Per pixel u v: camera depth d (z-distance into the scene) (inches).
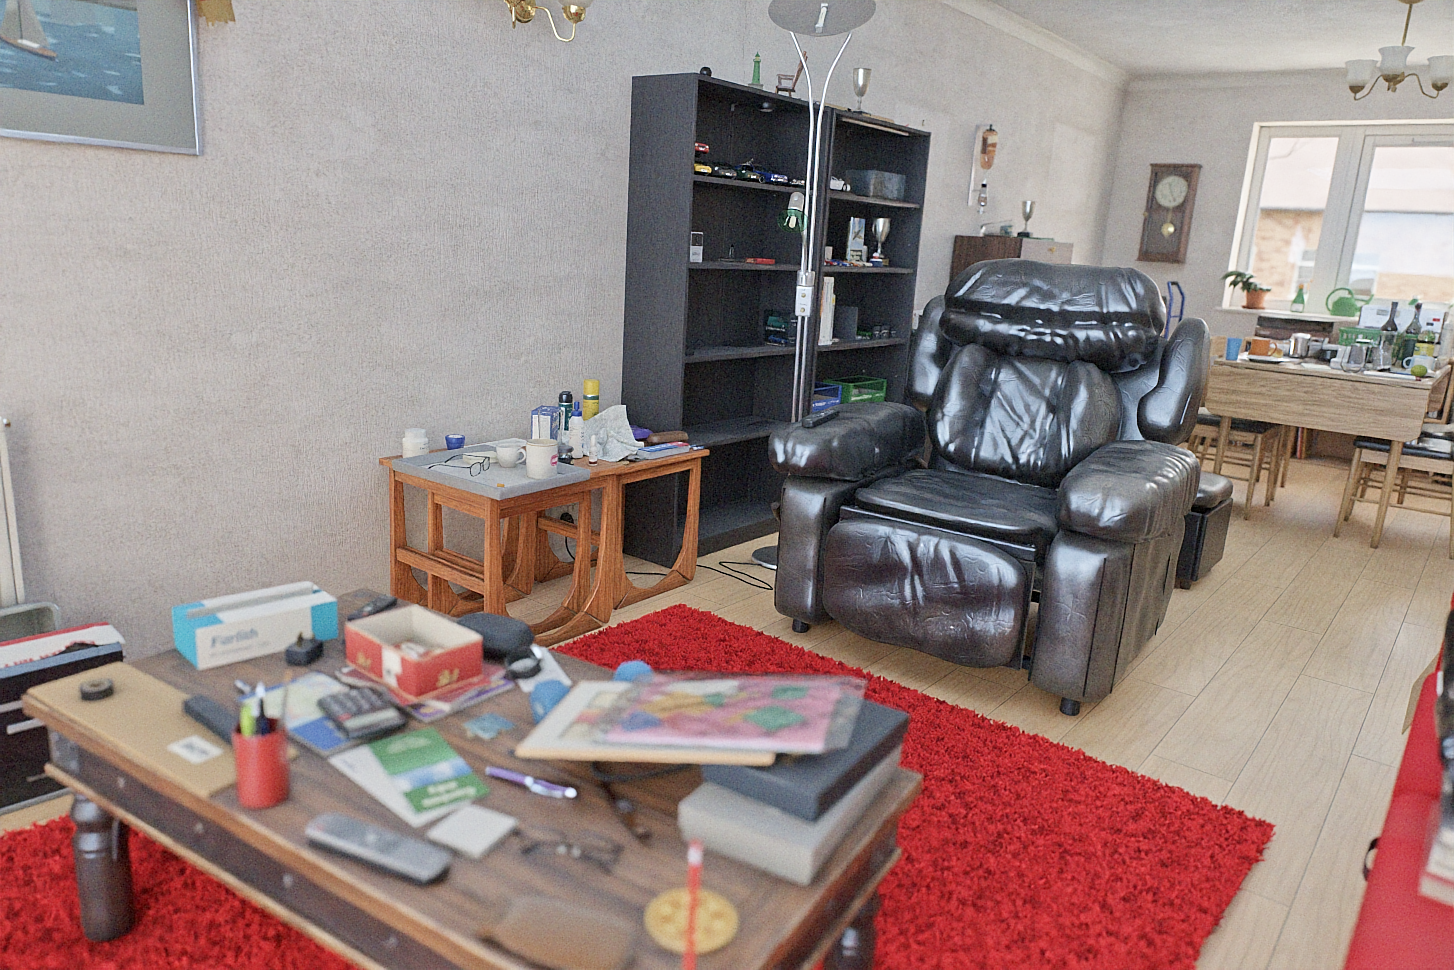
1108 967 65.31
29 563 87.66
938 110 196.69
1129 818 82.95
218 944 63.06
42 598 89.01
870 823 51.42
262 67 94.92
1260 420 178.41
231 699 60.28
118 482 92.10
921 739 94.42
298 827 48.11
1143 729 101.41
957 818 80.87
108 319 88.81
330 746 54.77
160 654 65.67
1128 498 93.51
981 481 124.19
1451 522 169.22
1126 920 70.39
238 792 49.54
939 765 89.65
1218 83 260.88
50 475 87.62
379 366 110.97
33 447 86.17
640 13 130.90
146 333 91.50
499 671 64.43
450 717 59.73
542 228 125.15
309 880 48.08
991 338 125.17
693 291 148.93
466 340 119.45
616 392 141.24
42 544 88.18
